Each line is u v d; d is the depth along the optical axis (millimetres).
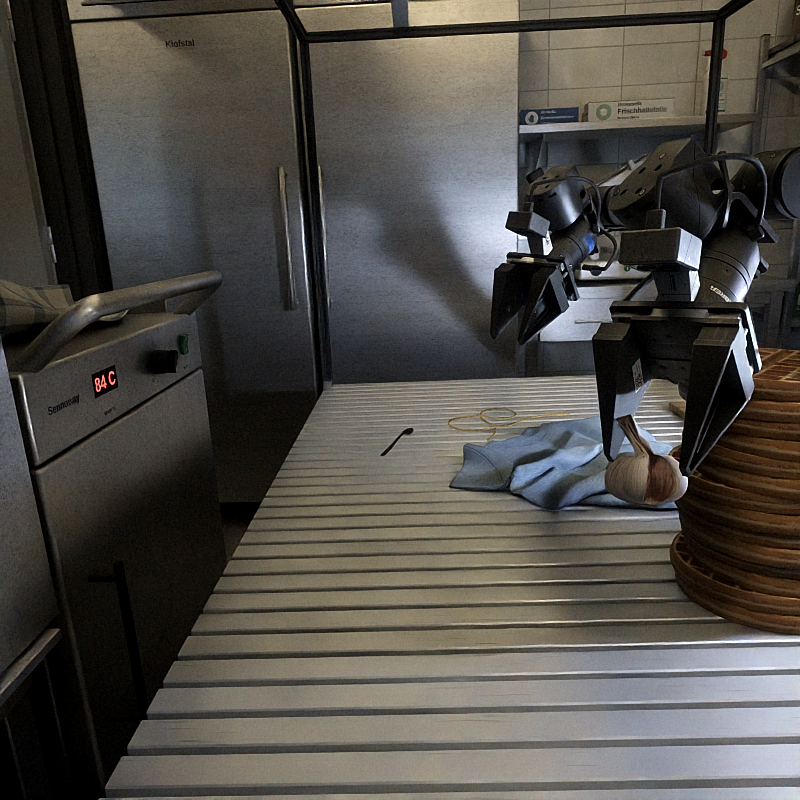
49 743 763
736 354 440
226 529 2518
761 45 2539
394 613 698
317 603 723
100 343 813
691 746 507
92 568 764
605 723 534
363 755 512
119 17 2003
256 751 529
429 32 1496
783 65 2569
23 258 2130
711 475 644
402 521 916
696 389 447
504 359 2233
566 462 1039
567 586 735
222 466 2392
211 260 2188
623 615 677
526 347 2291
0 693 562
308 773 497
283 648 648
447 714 551
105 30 2010
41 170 2103
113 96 2061
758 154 537
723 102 2422
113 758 800
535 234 849
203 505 1130
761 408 587
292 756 514
